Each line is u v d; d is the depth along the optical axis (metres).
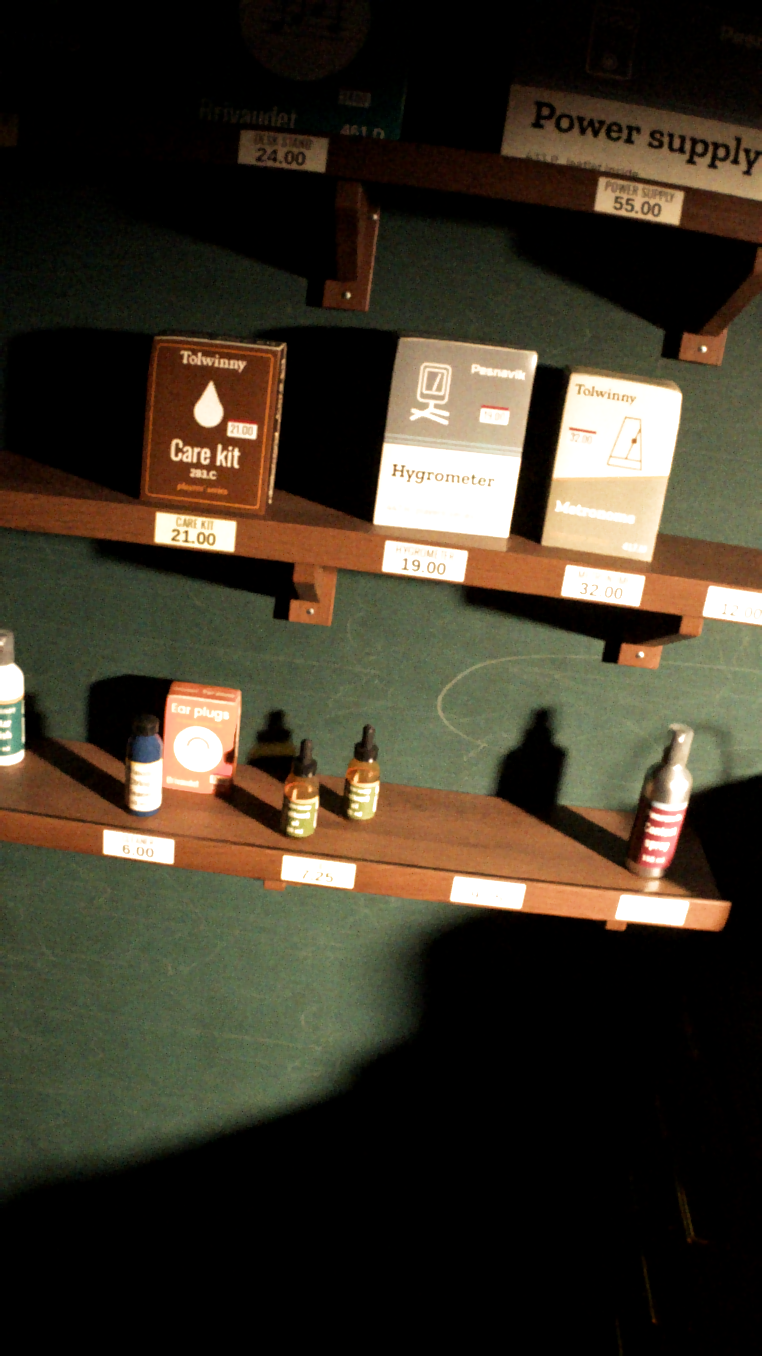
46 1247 1.519
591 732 1.167
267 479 0.948
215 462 0.944
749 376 1.020
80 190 0.975
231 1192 1.451
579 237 0.979
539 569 0.914
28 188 0.974
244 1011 1.324
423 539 0.954
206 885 1.255
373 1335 1.567
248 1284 1.529
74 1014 1.338
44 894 1.270
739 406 1.032
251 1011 1.323
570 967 1.283
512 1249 1.479
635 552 0.981
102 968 1.308
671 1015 1.308
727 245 0.906
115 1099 1.391
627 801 1.197
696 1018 1.216
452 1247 1.480
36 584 1.125
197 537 0.912
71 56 0.795
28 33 0.788
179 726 1.096
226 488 0.952
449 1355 1.583
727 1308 0.961
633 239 0.977
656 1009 1.305
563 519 0.974
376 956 1.285
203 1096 1.382
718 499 1.067
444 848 1.088
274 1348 1.590
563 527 0.976
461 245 0.986
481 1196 1.437
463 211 0.974
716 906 1.033
